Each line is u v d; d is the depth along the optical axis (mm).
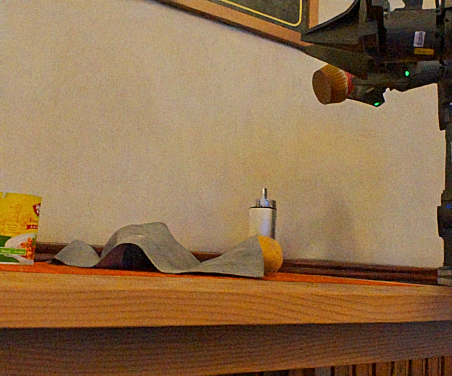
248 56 1155
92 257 661
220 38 1121
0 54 874
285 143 1178
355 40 455
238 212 1084
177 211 1009
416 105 1444
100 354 336
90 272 497
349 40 461
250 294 357
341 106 1288
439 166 1461
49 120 903
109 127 960
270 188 1137
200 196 1041
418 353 494
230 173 1087
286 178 1165
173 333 365
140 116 996
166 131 1021
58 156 903
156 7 1048
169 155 1017
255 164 1125
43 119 898
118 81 982
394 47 466
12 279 329
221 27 1127
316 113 1241
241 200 1092
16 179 861
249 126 1130
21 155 871
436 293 496
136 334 351
